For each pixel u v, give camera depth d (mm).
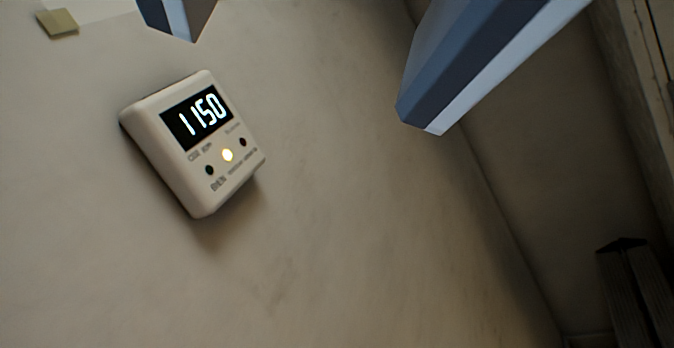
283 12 589
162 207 334
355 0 842
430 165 918
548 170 1271
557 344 1412
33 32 296
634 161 1196
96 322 271
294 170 494
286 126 508
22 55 286
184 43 411
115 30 351
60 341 253
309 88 583
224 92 436
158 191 336
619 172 1220
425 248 750
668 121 672
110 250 292
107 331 275
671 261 1299
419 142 905
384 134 757
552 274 1427
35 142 275
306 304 439
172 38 400
